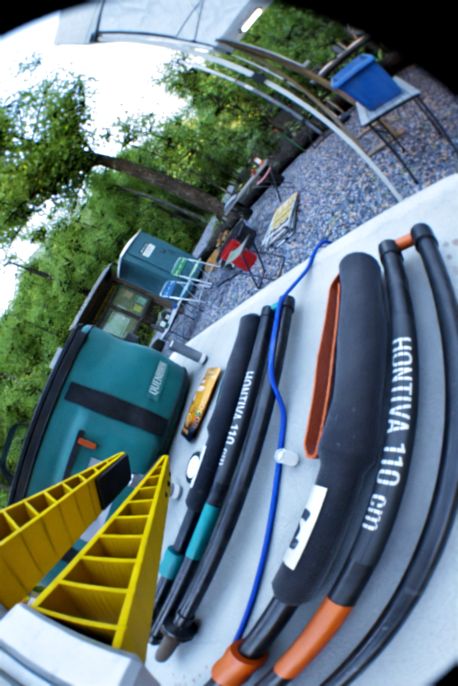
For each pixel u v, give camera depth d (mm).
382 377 84
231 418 197
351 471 77
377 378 84
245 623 88
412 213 82
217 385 298
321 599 66
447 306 52
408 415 62
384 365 86
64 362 313
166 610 133
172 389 370
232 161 5331
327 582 70
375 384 83
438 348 67
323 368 129
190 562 148
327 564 66
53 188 4558
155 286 5977
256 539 128
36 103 3013
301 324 183
